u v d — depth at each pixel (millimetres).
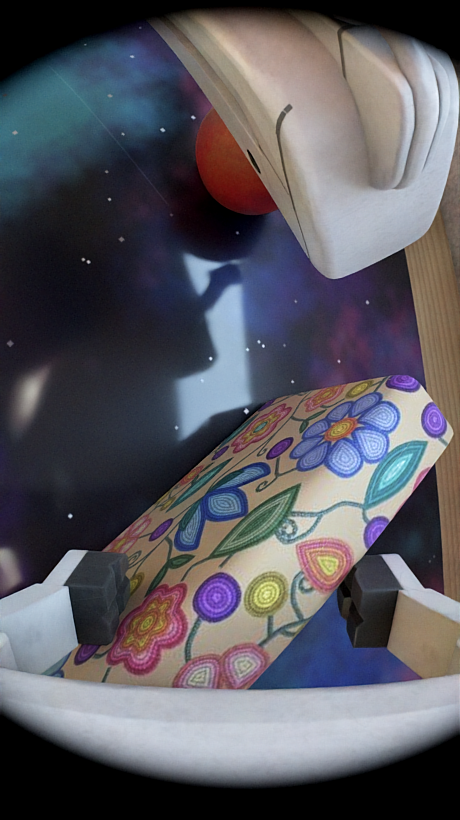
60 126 169
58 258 163
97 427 161
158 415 172
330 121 53
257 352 196
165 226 185
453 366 256
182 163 193
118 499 160
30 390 152
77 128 173
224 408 185
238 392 189
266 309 201
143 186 183
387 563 86
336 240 83
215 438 181
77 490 155
